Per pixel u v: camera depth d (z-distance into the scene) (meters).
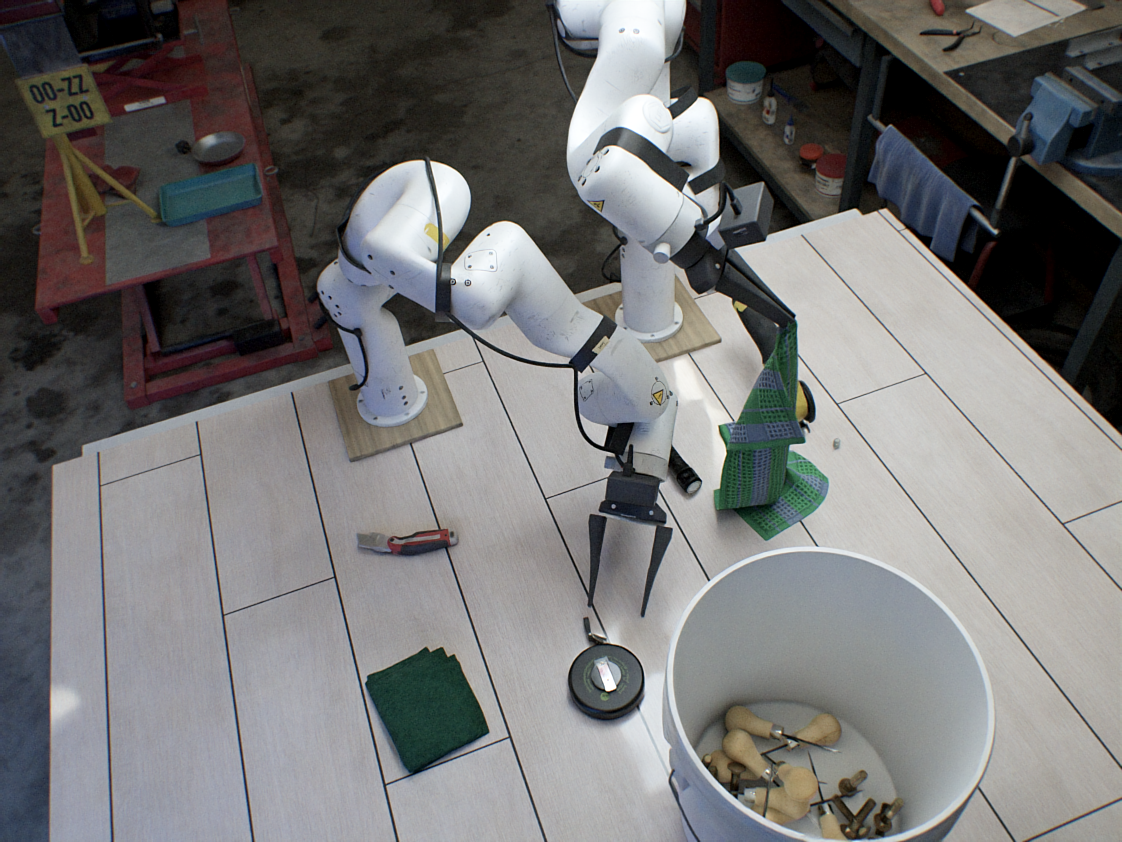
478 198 3.295
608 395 1.270
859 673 1.120
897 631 1.016
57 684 1.363
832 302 1.752
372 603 1.408
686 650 0.991
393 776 1.232
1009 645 1.279
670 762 0.929
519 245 1.157
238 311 3.001
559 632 1.350
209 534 1.519
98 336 2.978
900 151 2.140
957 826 1.133
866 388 1.605
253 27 4.326
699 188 1.486
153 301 3.071
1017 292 2.642
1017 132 1.669
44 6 1.863
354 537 1.491
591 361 1.208
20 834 1.952
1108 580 1.330
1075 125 1.573
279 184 3.458
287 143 3.640
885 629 1.030
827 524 1.432
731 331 1.724
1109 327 1.787
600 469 1.539
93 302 3.094
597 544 1.314
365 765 1.245
